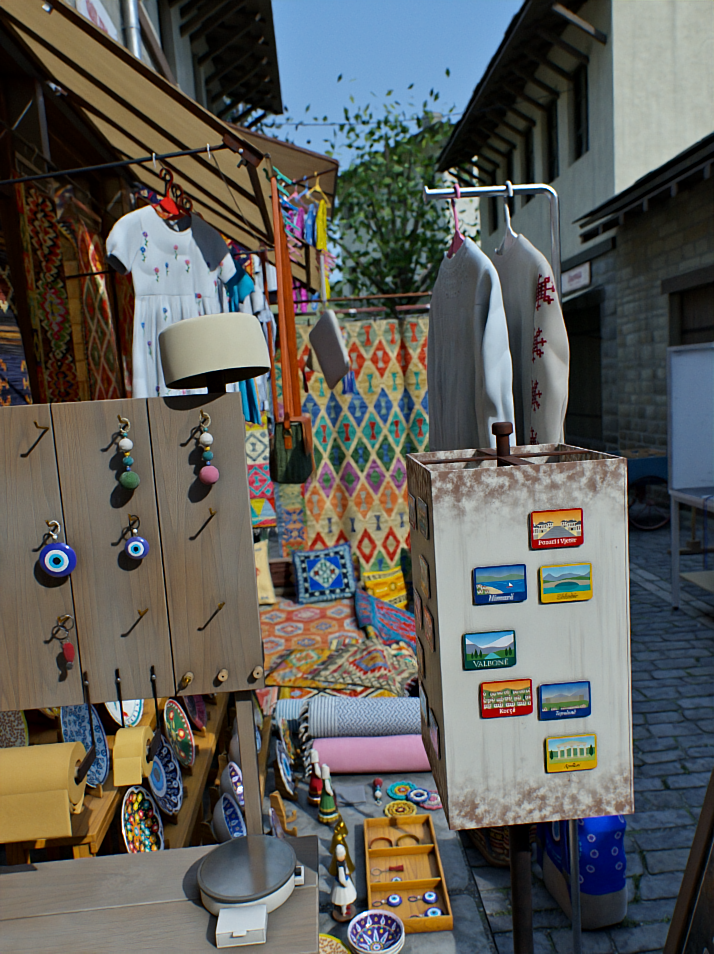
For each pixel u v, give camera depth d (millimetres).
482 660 974
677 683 3614
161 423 1209
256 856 1228
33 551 1222
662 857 2348
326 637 3812
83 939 1125
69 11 1813
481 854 2417
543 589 967
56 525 1219
